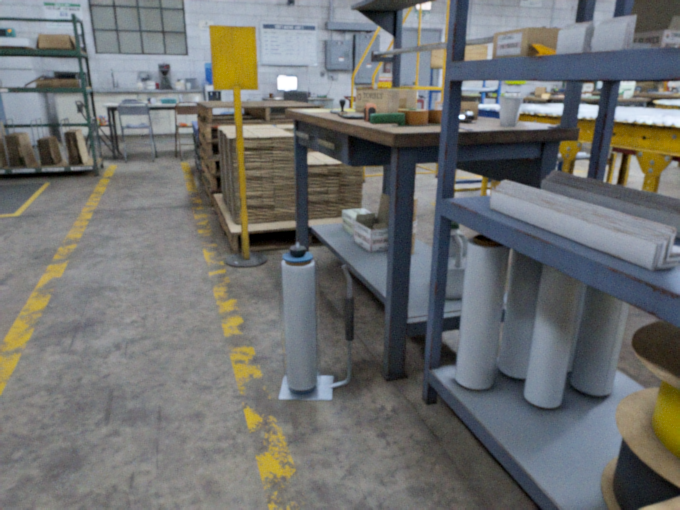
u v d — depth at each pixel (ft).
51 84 18.426
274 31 32.033
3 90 17.651
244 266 9.911
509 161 6.695
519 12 36.802
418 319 6.153
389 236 5.721
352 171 11.587
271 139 10.804
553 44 4.031
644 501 3.478
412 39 35.002
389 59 9.718
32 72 26.580
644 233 3.128
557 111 11.631
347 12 33.097
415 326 6.108
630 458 3.618
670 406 3.398
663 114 10.702
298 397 5.816
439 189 4.979
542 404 4.859
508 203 4.292
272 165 10.924
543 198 3.970
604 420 4.743
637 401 3.958
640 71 2.777
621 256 3.252
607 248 3.352
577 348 5.111
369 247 8.563
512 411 4.867
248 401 5.774
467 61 4.319
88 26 28.947
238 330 7.422
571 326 4.602
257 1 31.249
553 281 4.490
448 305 6.528
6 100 26.608
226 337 7.217
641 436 3.566
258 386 6.059
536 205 3.965
